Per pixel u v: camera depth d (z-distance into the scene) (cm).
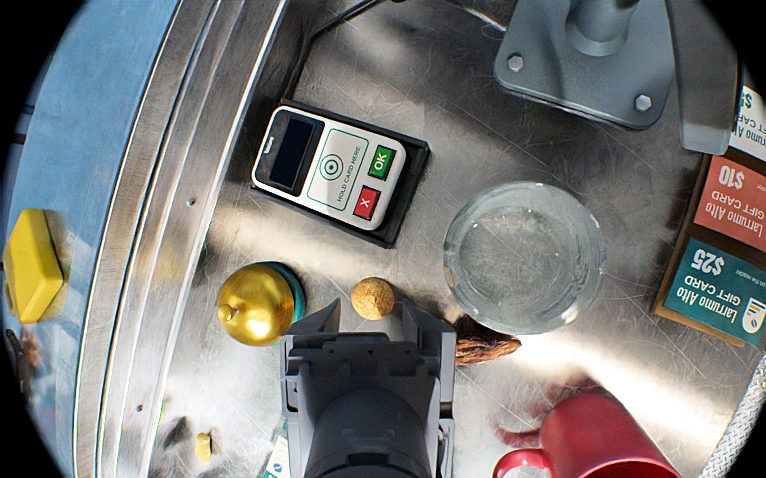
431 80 30.0
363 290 30.2
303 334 18.8
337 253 32.5
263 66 29.9
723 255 22.0
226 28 25.8
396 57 30.9
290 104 31.6
